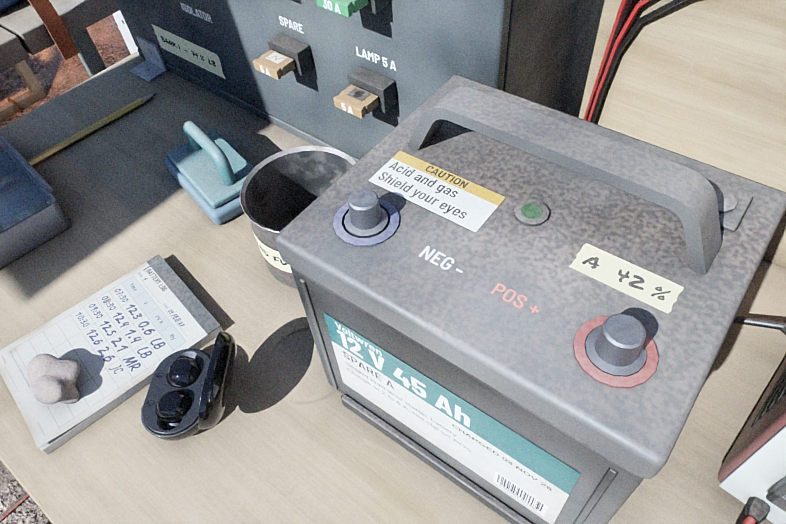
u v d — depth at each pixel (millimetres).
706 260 270
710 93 424
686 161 322
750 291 468
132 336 469
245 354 463
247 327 479
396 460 402
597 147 279
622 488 258
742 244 284
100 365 454
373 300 282
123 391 439
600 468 258
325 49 497
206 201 549
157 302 489
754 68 394
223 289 505
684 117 449
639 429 230
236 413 432
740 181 310
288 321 480
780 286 470
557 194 313
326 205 319
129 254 537
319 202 321
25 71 1891
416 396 338
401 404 364
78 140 646
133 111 675
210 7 569
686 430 402
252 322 481
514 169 327
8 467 419
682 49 417
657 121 466
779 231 460
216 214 540
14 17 878
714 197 266
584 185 316
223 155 529
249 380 448
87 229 561
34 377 432
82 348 465
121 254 538
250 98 636
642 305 266
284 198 528
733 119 426
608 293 271
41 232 543
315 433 418
